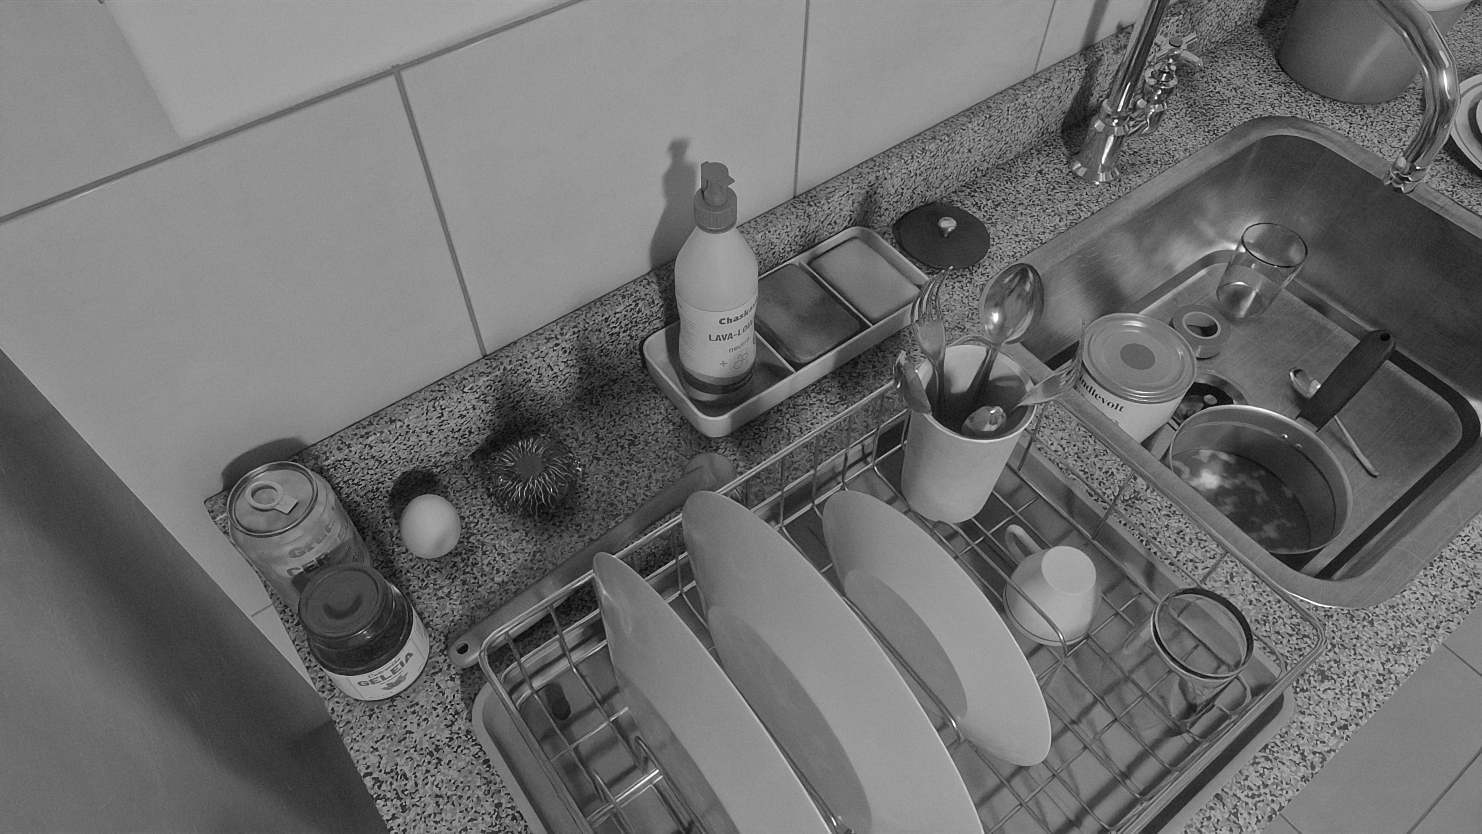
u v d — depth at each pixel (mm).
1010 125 971
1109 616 715
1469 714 1576
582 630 682
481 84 594
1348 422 1035
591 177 700
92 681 537
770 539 454
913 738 421
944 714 571
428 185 619
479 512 763
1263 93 1091
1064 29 956
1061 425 819
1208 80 1104
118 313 547
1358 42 1025
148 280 545
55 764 433
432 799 636
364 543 707
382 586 623
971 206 976
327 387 677
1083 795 640
